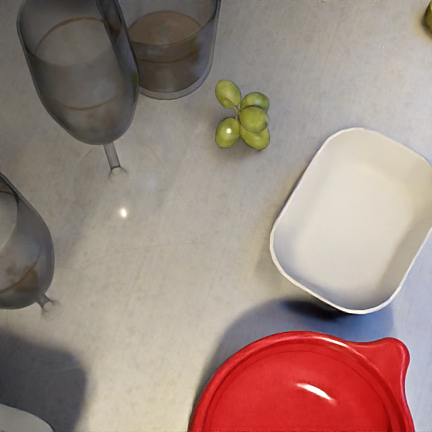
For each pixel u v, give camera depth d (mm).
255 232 574
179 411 538
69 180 585
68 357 549
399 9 625
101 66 612
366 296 550
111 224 576
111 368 546
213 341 551
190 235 573
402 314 557
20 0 628
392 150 566
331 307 558
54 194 582
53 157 591
